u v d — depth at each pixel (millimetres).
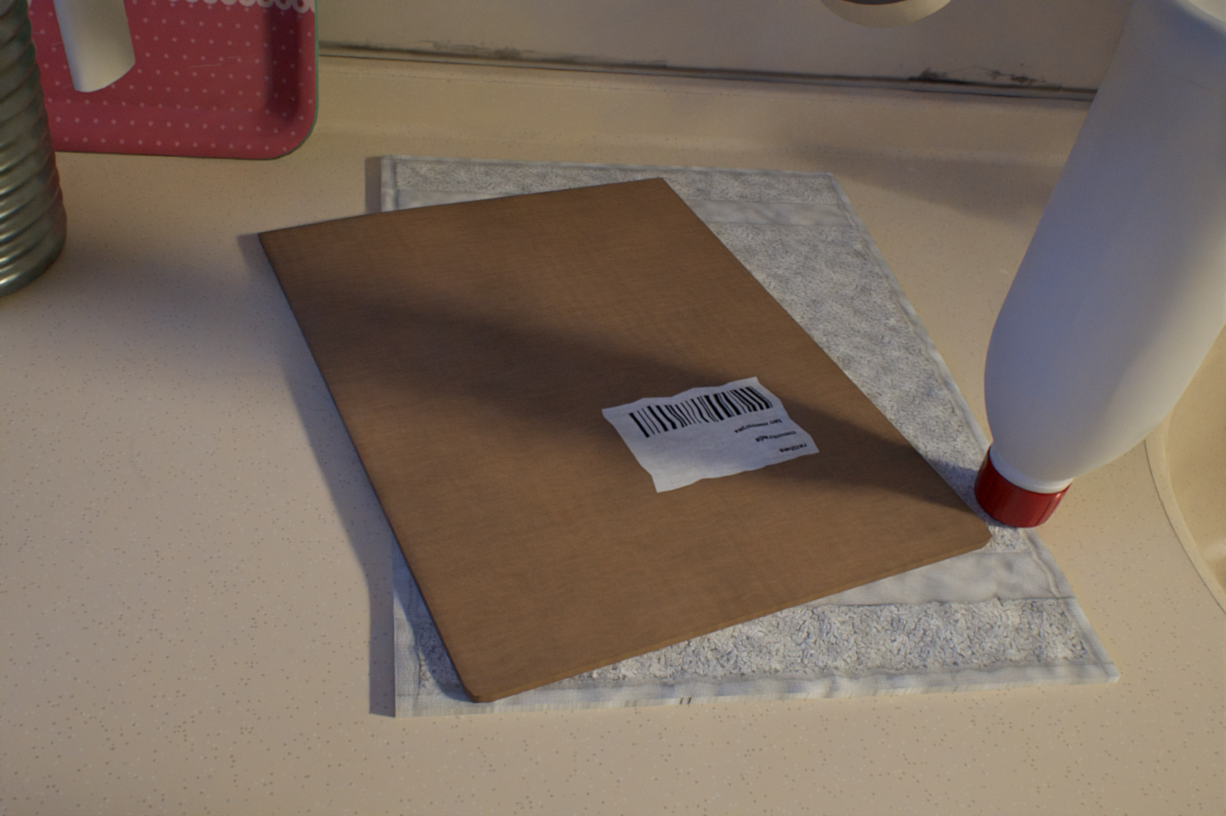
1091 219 370
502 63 657
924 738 385
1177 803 378
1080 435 407
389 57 645
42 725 346
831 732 382
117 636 373
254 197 580
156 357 478
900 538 444
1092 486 495
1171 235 355
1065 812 370
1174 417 602
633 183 624
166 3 577
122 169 583
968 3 676
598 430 468
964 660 407
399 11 629
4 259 478
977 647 413
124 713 353
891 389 522
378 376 475
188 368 476
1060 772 382
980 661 408
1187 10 333
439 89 638
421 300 519
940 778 374
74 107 589
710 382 501
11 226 477
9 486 415
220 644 376
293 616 388
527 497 434
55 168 501
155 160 594
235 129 603
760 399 497
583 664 379
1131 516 484
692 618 400
